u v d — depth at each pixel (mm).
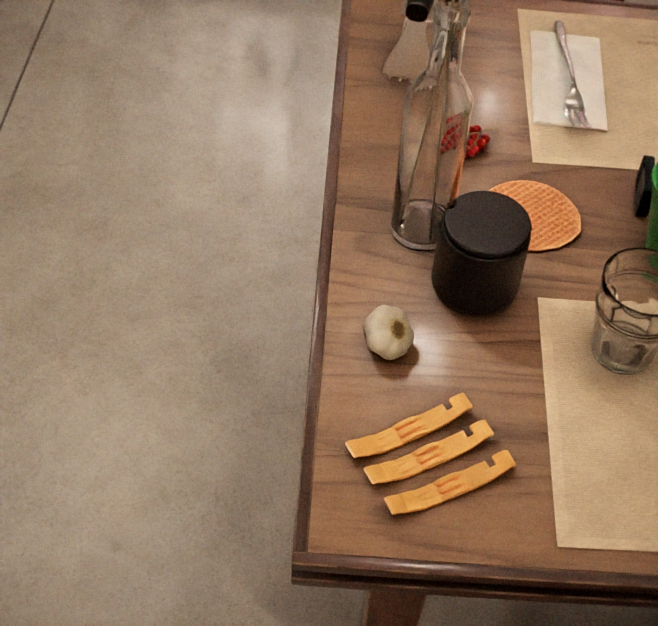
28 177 2298
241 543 1832
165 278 2155
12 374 2008
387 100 1344
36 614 1741
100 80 2484
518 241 1092
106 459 1914
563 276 1192
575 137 1321
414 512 1018
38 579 1776
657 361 1130
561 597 1004
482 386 1104
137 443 1935
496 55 1404
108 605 1756
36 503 1857
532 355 1129
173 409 1980
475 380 1108
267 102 2461
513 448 1063
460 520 1015
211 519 1855
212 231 2231
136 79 2490
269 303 2129
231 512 1865
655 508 1030
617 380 1114
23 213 2239
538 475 1046
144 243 2205
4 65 2503
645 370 1123
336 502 1021
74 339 2060
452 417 1070
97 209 2253
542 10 1465
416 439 1064
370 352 1122
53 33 2576
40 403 1974
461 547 999
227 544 1830
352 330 1138
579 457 1060
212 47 2565
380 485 1033
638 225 1242
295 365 2047
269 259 2194
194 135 2390
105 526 1838
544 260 1204
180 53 2548
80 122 2401
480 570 986
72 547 1813
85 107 2429
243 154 2362
